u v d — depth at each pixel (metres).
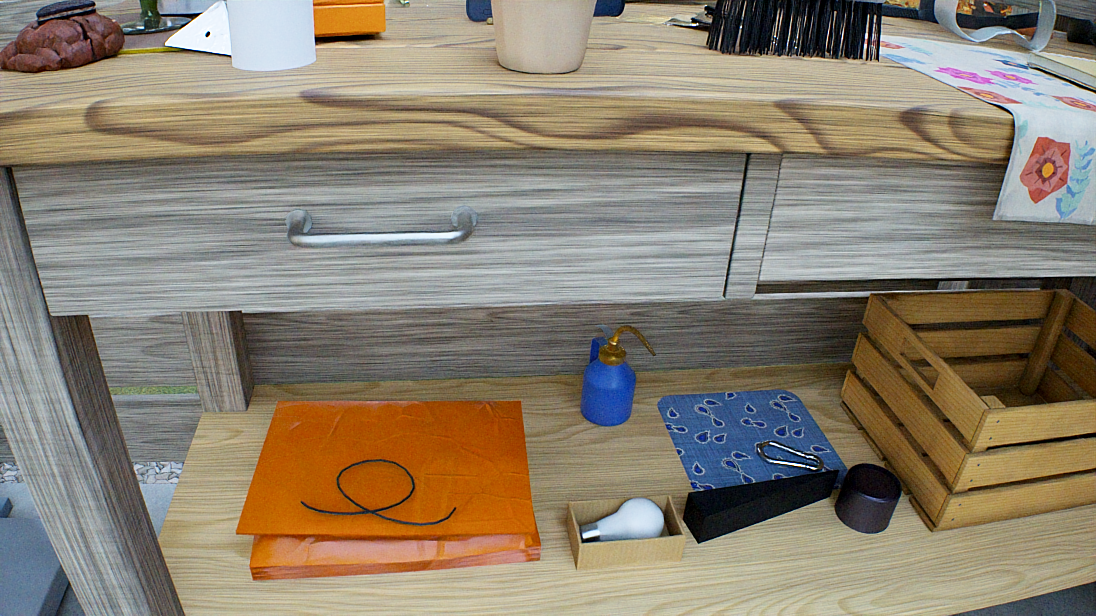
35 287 0.487
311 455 0.927
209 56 0.511
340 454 0.933
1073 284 1.194
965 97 0.515
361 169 0.478
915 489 0.969
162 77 0.454
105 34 0.505
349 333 1.189
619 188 0.507
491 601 0.833
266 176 0.472
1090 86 0.610
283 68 0.470
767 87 0.479
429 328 1.202
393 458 0.935
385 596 0.831
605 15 0.721
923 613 0.826
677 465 1.048
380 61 0.495
